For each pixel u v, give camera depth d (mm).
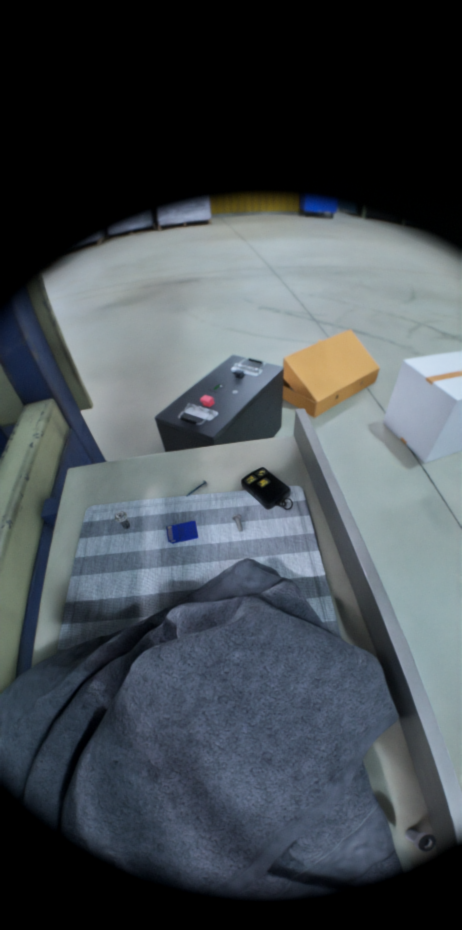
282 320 2040
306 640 217
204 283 2561
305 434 366
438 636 868
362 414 1431
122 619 280
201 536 329
